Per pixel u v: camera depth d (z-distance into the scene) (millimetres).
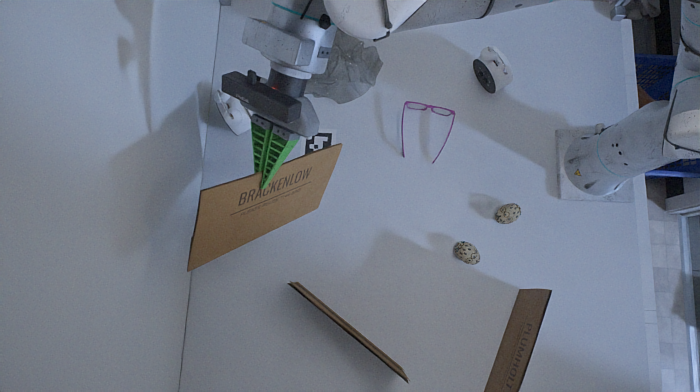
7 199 499
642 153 875
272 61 622
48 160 564
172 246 964
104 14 673
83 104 631
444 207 1117
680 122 741
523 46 1202
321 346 1053
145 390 863
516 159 1141
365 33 478
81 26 619
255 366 1045
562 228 1108
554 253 1096
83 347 655
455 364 1046
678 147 767
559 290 1079
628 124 895
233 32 1208
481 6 478
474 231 1106
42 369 569
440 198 1122
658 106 852
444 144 1116
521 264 1091
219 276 1084
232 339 1056
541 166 1138
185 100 1003
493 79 1088
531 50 1200
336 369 1044
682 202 1836
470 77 1184
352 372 1042
